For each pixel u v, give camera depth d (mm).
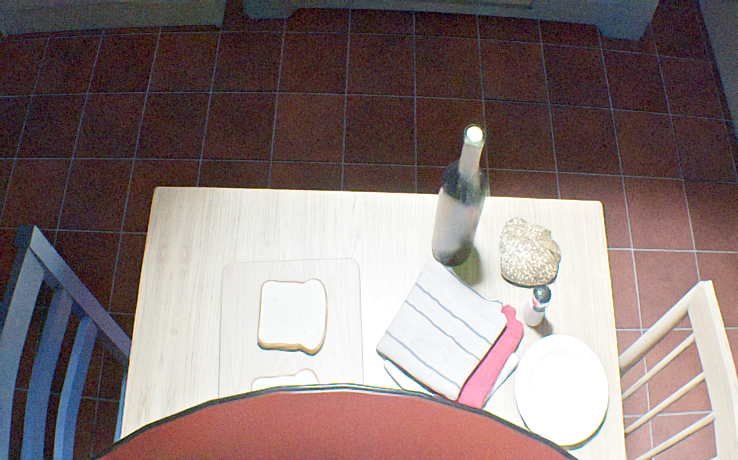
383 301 1239
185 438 221
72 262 2097
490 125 2326
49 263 1128
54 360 1170
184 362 1185
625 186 2247
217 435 218
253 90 2362
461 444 218
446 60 2429
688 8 2593
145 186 2209
